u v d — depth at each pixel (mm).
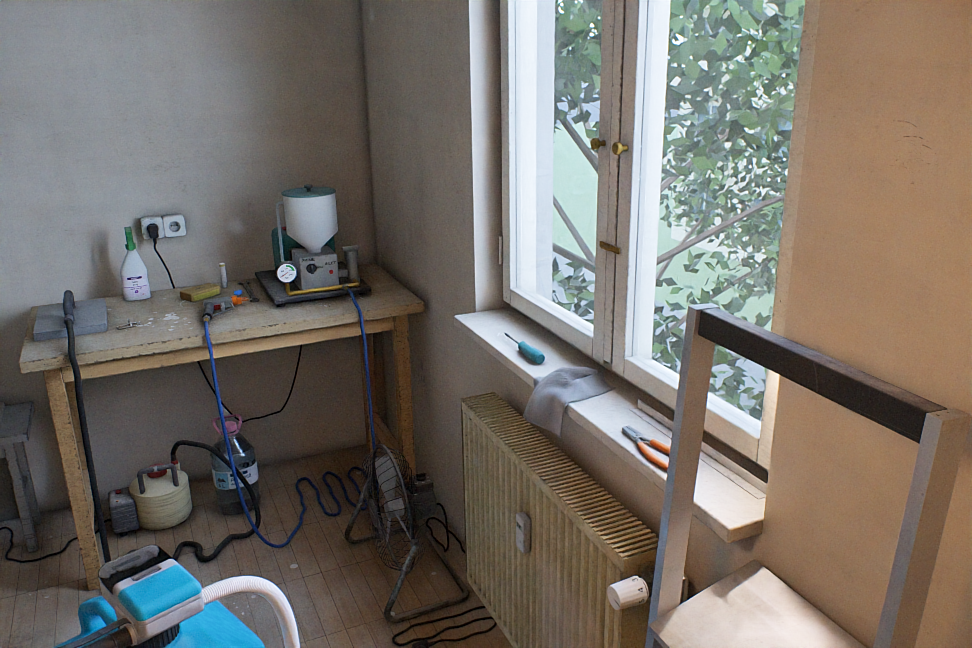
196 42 2801
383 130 2959
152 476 2911
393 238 3045
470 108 2225
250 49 2877
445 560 2709
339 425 3451
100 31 2676
